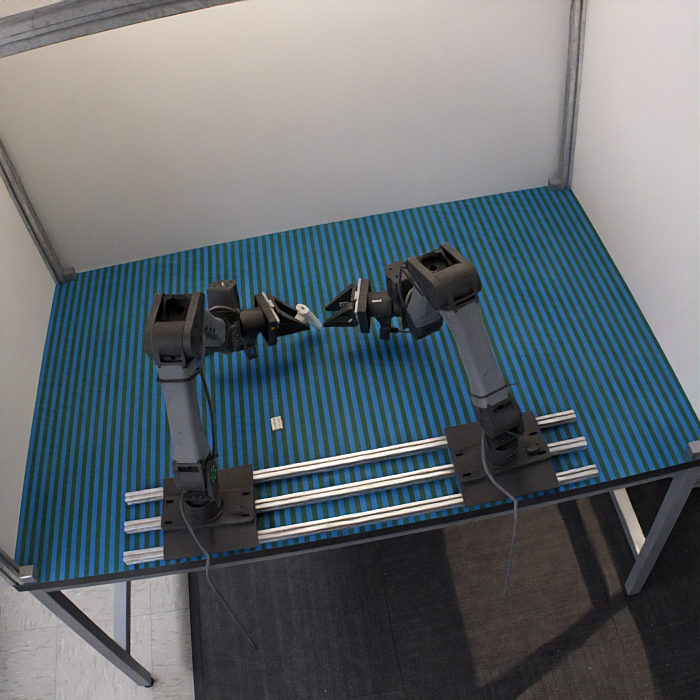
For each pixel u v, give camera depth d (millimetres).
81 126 1688
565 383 1590
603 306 1724
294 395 1649
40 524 1488
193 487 1351
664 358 1603
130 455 1586
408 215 2015
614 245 1791
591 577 2056
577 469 1425
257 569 2191
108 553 1430
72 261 1981
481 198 2033
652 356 1611
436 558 2156
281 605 2107
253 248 1994
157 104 1683
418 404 1597
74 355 1804
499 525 2203
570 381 1592
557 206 1980
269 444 1569
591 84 1709
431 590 2091
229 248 2005
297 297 1851
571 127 1878
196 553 1386
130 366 1759
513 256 1867
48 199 1821
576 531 2158
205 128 1753
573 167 1968
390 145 1873
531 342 1676
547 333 1688
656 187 1487
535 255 1862
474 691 1882
